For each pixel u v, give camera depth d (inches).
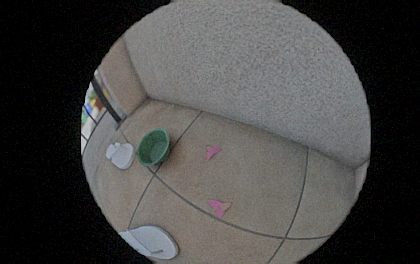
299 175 7.19
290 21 2.03
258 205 6.33
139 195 6.63
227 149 9.28
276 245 3.92
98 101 23.04
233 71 6.77
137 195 6.59
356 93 2.13
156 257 2.40
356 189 3.39
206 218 5.96
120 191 6.42
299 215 5.13
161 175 8.02
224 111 10.92
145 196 6.67
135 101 14.56
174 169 8.38
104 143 11.08
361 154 3.76
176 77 9.58
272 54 4.49
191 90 10.42
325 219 3.86
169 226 5.29
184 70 8.38
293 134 8.67
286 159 8.22
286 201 6.14
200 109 12.56
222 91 8.85
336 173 6.22
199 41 5.38
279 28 2.81
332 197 4.94
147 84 13.20
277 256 3.10
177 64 7.98
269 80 6.08
